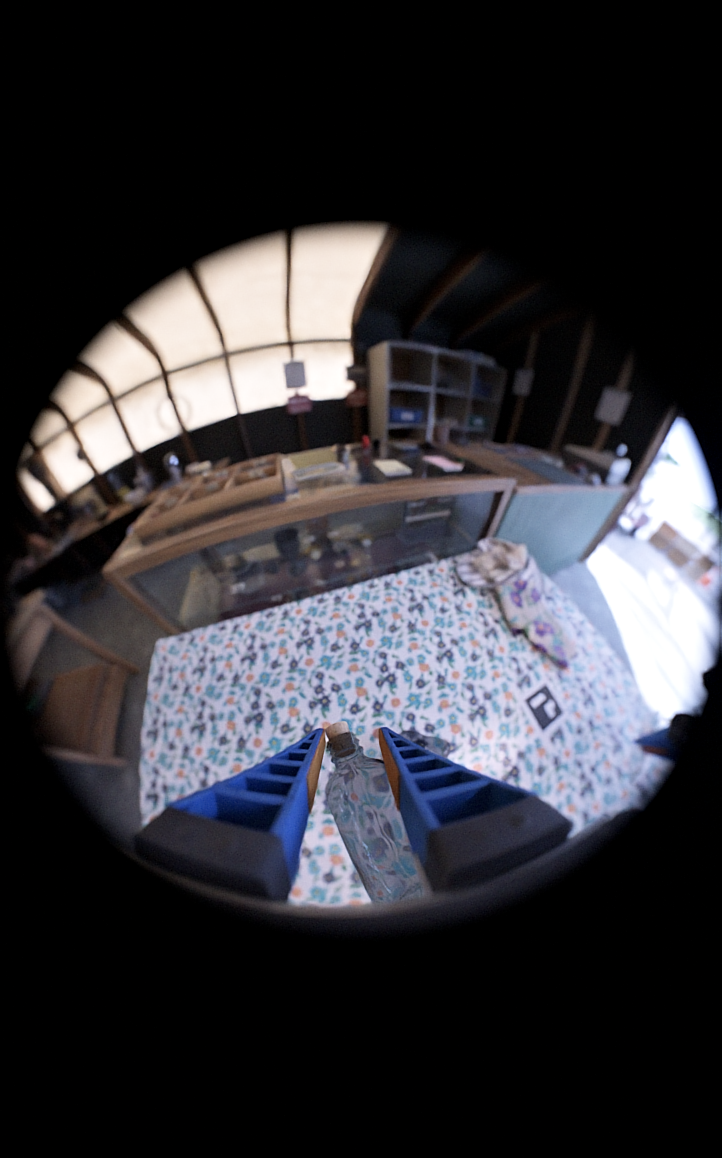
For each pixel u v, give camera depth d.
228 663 0.356
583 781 0.167
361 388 1.737
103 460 1.164
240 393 1.418
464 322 1.163
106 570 0.307
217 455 1.758
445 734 0.269
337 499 0.425
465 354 1.372
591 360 0.752
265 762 0.060
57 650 0.983
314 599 0.460
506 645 0.362
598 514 1.012
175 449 1.514
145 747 0.222
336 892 0.116
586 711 0.243
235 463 1.901
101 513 1.267
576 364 0.857
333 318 1.117
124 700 0.849
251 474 0.504
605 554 1.709
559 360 0.997
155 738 0.238
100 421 0.921
